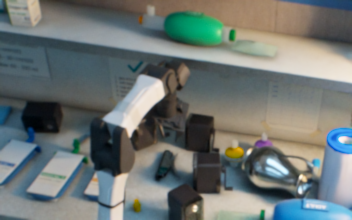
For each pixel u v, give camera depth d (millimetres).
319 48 1682
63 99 2037
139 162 1831
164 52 1580
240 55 1604
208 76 1881
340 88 1537
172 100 1487
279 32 1746
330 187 1665
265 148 1704
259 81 1863
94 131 1298
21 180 1715
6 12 1697
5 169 1708
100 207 1393
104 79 1954
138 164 1823
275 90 1874
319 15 1691
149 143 1893
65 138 1900
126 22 1712
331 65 1602
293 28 1730
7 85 2036
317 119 1922
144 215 1640
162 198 1704
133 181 1755
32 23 1627
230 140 1970
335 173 1625
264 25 1739
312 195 1773
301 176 1653
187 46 1621
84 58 1911
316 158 1876
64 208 1635
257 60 1589
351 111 1882
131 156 1344
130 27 1687
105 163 1327
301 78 1536
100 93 1995
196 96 1940
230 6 1716
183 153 1889
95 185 1685
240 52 1619
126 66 1904
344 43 1724
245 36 1705
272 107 1919
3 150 1778
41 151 1828
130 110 1321
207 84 1901
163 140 1937
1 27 1617
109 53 1580
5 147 1790
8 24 1636
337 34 1721
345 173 1618
